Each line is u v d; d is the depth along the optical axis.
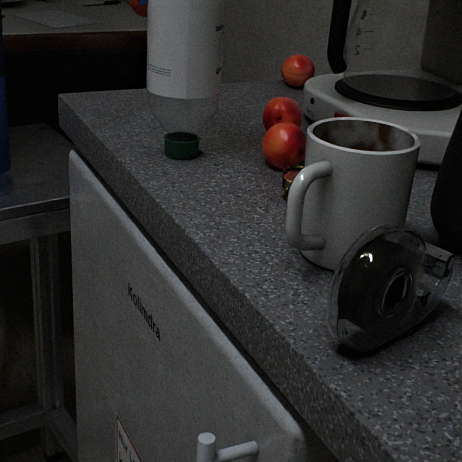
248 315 0.535
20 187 1.124
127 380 0.833
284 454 0.516
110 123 0.851
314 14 1.533
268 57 1.722
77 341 1.025
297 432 0.505
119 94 0.953
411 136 0.571
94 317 0.925
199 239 0.609
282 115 0.815
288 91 1.013
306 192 0.571
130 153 0.771
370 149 0.604
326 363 0.470
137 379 0.798
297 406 0.488
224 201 0.679
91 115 0.872
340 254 0.564
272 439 0.527
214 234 0.619
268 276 0.563
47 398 1.580
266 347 0.517
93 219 0.869
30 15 2.151
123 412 0.865
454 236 0.597
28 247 2.527
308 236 0.555
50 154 1.250
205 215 0.650
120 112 0.888
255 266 0.575
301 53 1.596
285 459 0.517
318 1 1.514
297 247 0.547
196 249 0.605
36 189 1.121
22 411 1.586
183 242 0.628
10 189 1.115
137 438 0.828
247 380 0.554
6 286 2.298
